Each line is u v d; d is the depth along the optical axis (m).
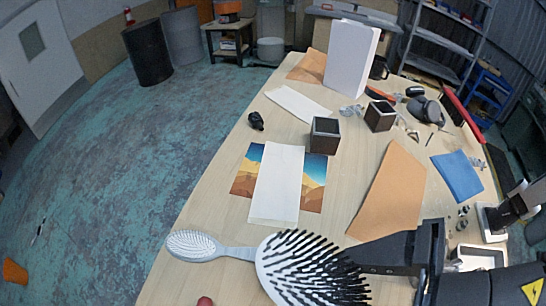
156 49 2.129
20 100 1.320
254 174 0.481
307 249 0.160
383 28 1.616
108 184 1.492
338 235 0.397
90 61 2.516
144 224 1.301
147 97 2.276
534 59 1.032
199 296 0.320
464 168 0.489
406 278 0.333
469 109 1.999
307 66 0.811
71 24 1.729
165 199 1.432
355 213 0.425
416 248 0.129
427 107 0.561
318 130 0.532
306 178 0.476
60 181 1.484
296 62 0.837
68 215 1.269
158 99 2.227
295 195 0.443
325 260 0.172
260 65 2.659
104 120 2.050
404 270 0.136
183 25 2.290
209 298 0.308
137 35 1.822
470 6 1.240
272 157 0.509
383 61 0.737
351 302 0.147
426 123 0.620
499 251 0.302
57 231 1.157
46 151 1.768
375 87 0.737
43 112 1.863
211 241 0.367
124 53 3.230
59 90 2.063
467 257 0.336
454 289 0.082
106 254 1.128
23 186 1.394
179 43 2.482
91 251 1.120
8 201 1.211
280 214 0.420
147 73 2.280
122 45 3.083
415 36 1.975
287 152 0.518
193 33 2.485
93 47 2.439
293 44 2.560
